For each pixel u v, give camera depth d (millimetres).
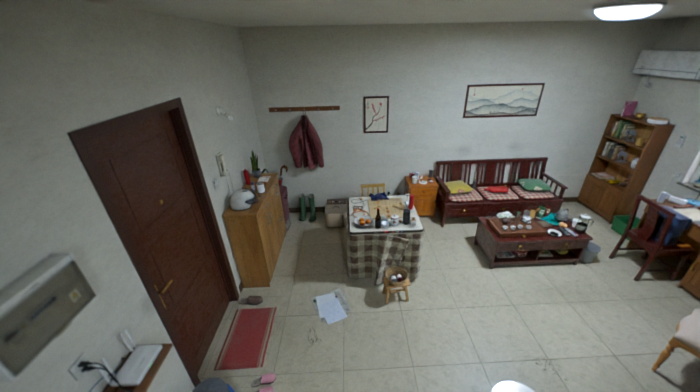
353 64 3852
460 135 4379
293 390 2358
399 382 2398
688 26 3520
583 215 3376
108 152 1648
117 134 1717
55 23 1302
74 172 1366
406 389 2349
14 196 1118
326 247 4016
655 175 3963
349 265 3311
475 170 4666
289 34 3657
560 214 3643
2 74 1094
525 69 3977
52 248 1253
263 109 4073
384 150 4438
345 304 3128
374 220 3270
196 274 2534
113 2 1530
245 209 2972
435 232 4286
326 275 3528
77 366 1336
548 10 2399
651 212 3168
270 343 2734
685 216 3063
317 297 3218
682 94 3609
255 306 3127
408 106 4142
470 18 3046
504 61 3917
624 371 2444
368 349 2662
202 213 2648
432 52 3826
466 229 4339
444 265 3647
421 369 2490
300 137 4088
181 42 2304
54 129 1280
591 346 2648
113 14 1633
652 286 3275
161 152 2117
